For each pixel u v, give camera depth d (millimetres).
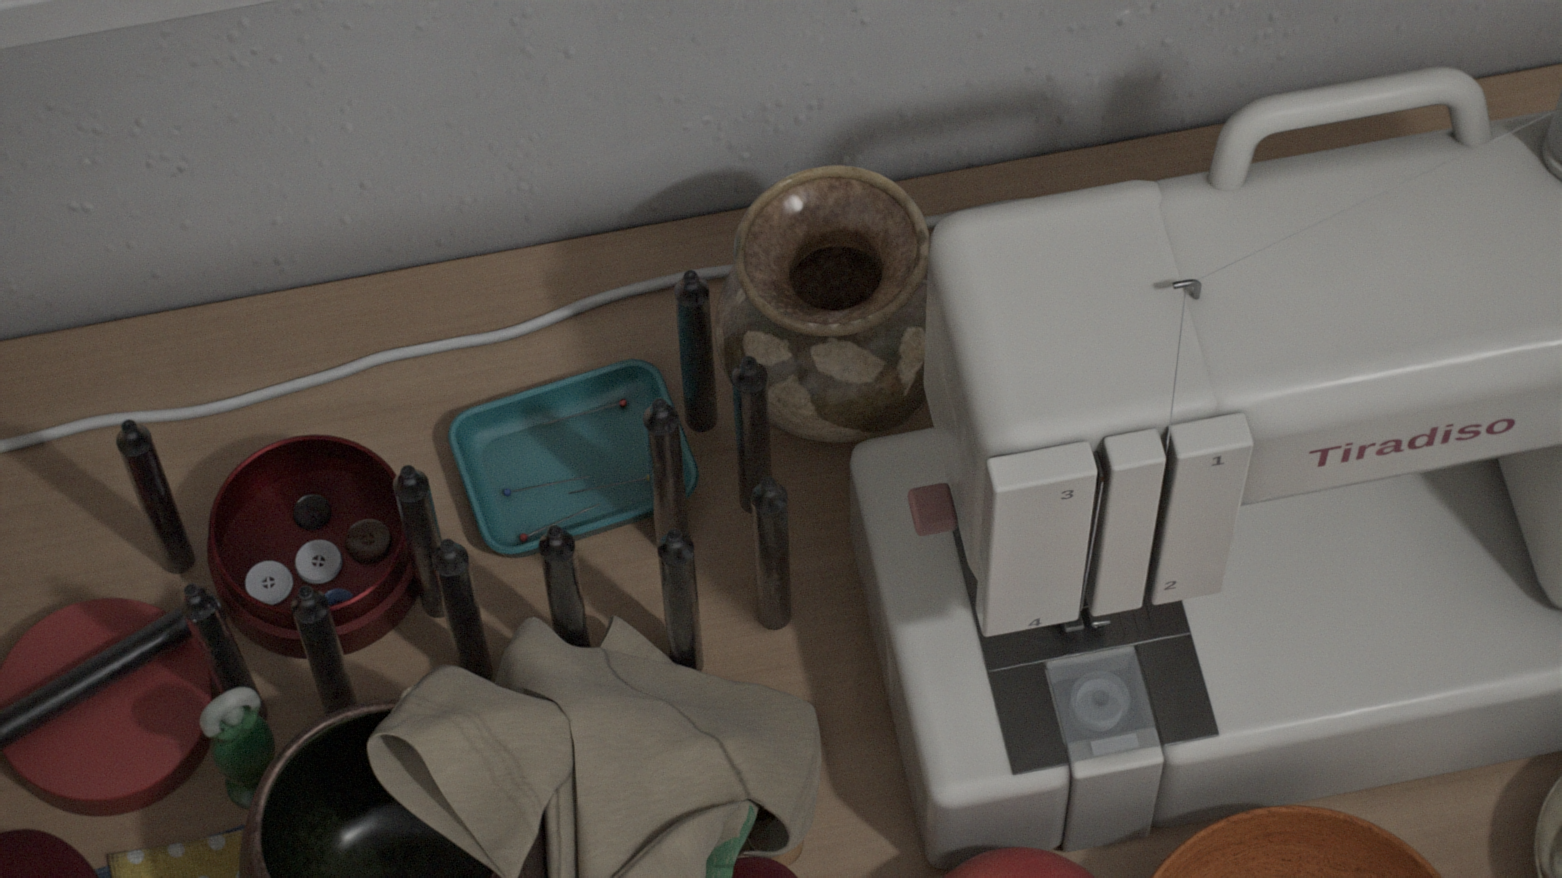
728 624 1318
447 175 1349
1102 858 1271
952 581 1242
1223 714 1216
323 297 1389
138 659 1286
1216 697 1219
